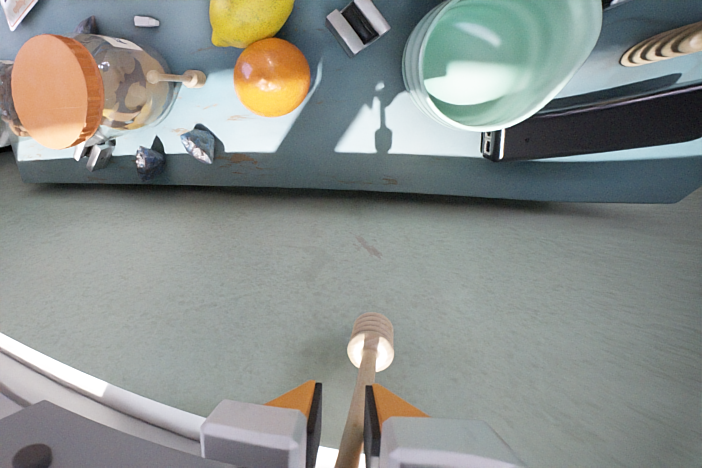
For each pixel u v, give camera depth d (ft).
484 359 0.404
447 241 0.774
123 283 0.751
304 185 1.122
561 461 0.277
